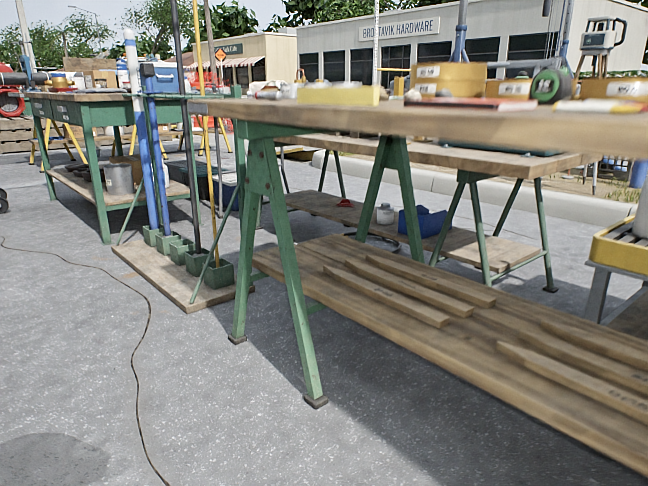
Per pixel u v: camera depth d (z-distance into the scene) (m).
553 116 0.572
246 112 1.107
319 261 1.496
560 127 0.566
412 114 0.733
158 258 2.282
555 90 0.835
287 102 1.074
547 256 1.966
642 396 0.843
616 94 0.876
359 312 1.162
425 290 1.238
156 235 2.337
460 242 1.993
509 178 3.659
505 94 1.042
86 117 2.362
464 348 0.998
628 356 0.939
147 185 2.377
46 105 2.957
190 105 1.327
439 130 0.701
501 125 0.624
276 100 1.194
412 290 1.242
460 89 1.150
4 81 4.412
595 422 0.778
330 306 1.250
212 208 1.872
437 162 1.665
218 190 3.379
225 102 1.174
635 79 0.851
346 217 2.376
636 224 1.289
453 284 1.275
